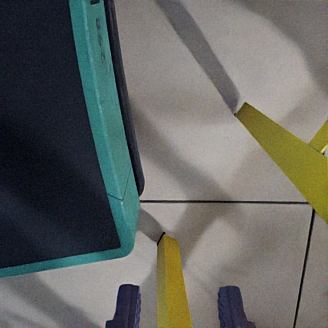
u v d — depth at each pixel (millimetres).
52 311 736
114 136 422
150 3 548
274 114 673
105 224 429
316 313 886
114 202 422
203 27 584
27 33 322
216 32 592
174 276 647
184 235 732
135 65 584
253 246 776
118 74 489
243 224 750
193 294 793
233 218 740
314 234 794
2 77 333
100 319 769
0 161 368
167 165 668
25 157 374
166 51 587
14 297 702
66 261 437
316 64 650
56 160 385
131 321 199
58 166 388
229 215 736
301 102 674
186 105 632
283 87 656
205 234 741
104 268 723
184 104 631
